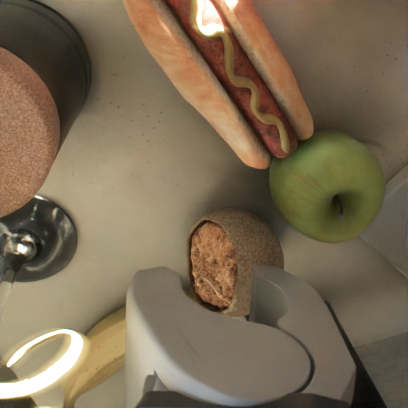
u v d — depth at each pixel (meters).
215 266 0.310
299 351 0.155
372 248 0.388
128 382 0.189
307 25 0.297
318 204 0.277
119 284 0.356
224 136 0.283
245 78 0.256
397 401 0.405
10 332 0.356
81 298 0.355
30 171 0.177
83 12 0.270
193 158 0.322
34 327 0.359
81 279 0.348
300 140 0.302
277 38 0.297
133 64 0.287
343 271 0.393
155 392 0.146
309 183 0.275
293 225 0.296
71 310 0.358
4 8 0.223
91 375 0.341
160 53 0.249
